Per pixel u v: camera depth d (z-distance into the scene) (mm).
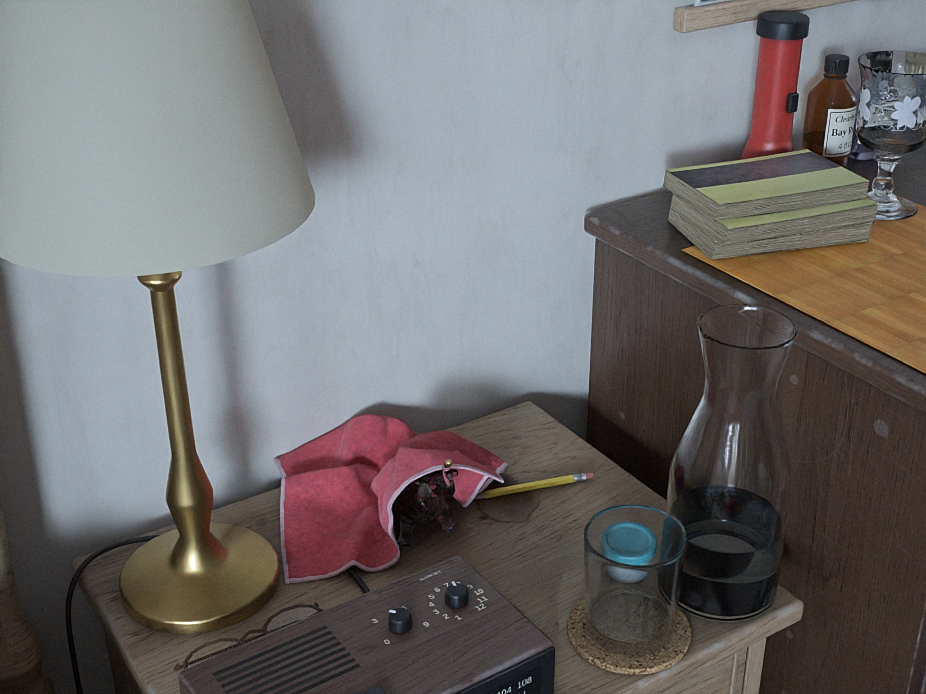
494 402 1357
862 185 1197
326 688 871
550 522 1153
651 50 1281
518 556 1109
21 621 1056
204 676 882
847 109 1330
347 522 1149
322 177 1127
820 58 1423
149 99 791
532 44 1196
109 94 786
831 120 1334
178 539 1057
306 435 1234
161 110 796
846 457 1081
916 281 1130
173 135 802
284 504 1163
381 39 1105
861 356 1015
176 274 938
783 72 1276
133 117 791
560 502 1180
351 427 1222
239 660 896
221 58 816
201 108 809
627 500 1182
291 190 879
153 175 802
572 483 1208
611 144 1302
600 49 1244
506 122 1216
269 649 905
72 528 1130
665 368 1264
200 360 1133
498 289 1296
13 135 812
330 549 1109
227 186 827
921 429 1002
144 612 1027
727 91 1363
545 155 1259
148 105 792
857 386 1048
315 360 1204
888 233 1226
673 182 1230
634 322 1288
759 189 1188
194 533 1041
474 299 1283
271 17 1040
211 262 829
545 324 1352
